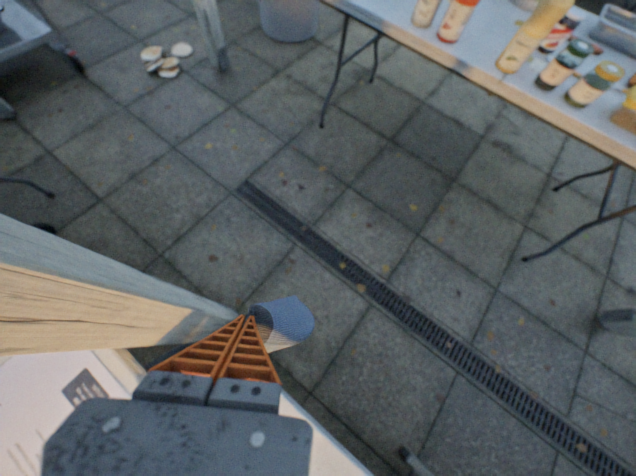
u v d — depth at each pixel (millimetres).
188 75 1786
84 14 1956
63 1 1999
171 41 1908
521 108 900
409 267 1342
